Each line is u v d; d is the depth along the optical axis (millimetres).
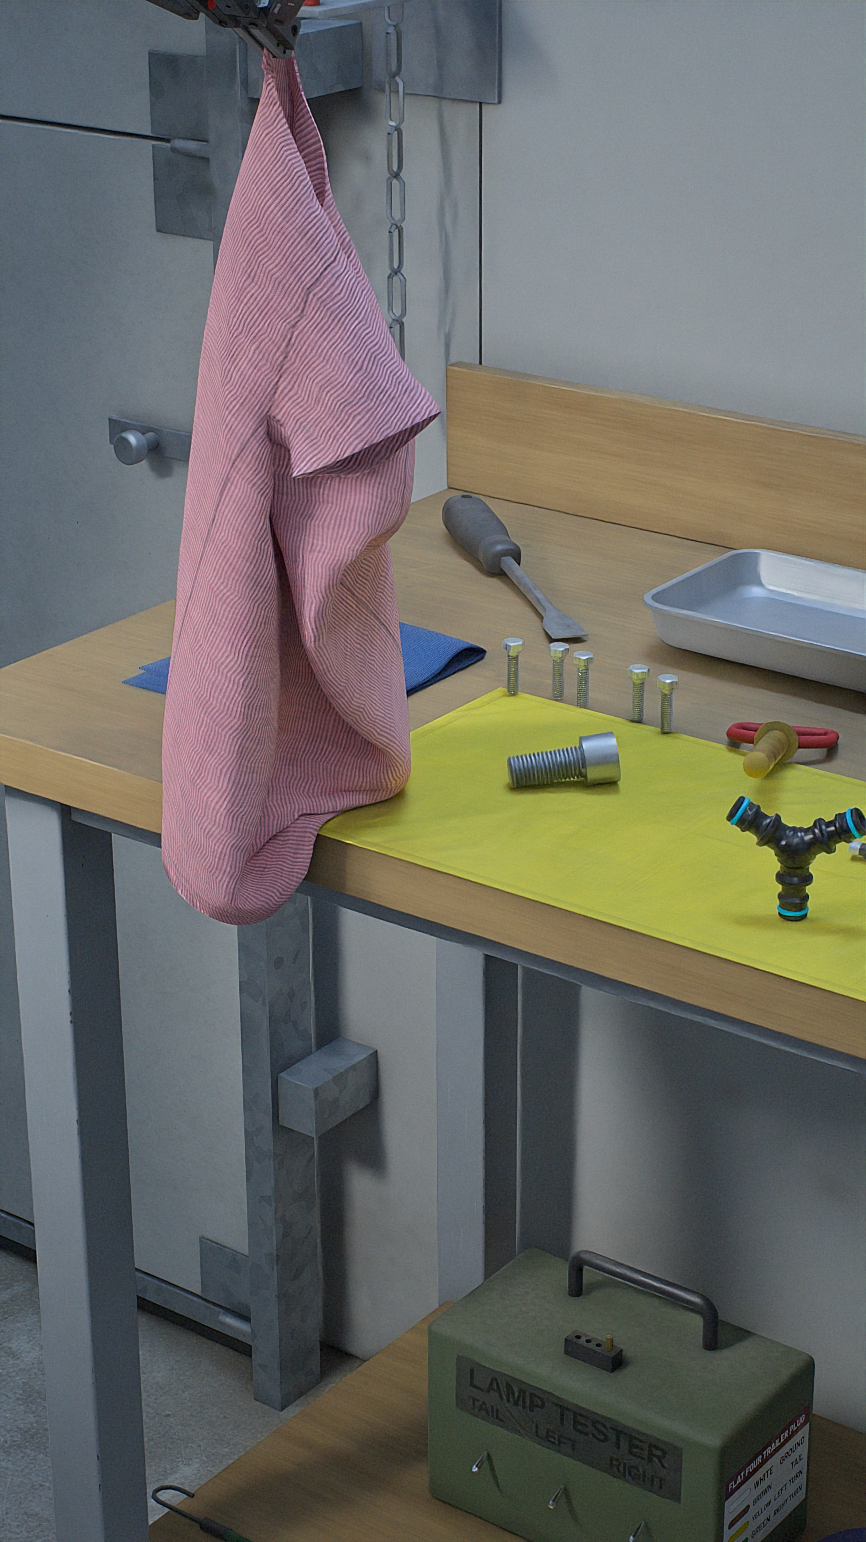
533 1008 2447
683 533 2158
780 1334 2395
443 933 1700
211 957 2587
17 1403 2676
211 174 2239
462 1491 2191
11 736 1803
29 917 1909
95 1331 2016
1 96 2408
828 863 1618
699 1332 2143
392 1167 2613
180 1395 2686
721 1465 2026
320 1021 2610
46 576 2560
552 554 2128
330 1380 2708
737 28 2034
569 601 2031
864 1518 2193
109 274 2398
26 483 2538
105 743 1790
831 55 1997
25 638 2603
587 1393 2079
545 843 1645
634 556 2123
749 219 2077
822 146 2023
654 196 2119
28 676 1899
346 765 1678
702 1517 2046
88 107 2353
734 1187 2375
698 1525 2051
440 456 2319
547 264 2196
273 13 1435
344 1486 2233
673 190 2108
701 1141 2381
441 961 2349
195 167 2300
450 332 2273
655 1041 2377
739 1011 1520
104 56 2325
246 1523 2192
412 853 1633
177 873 1687
